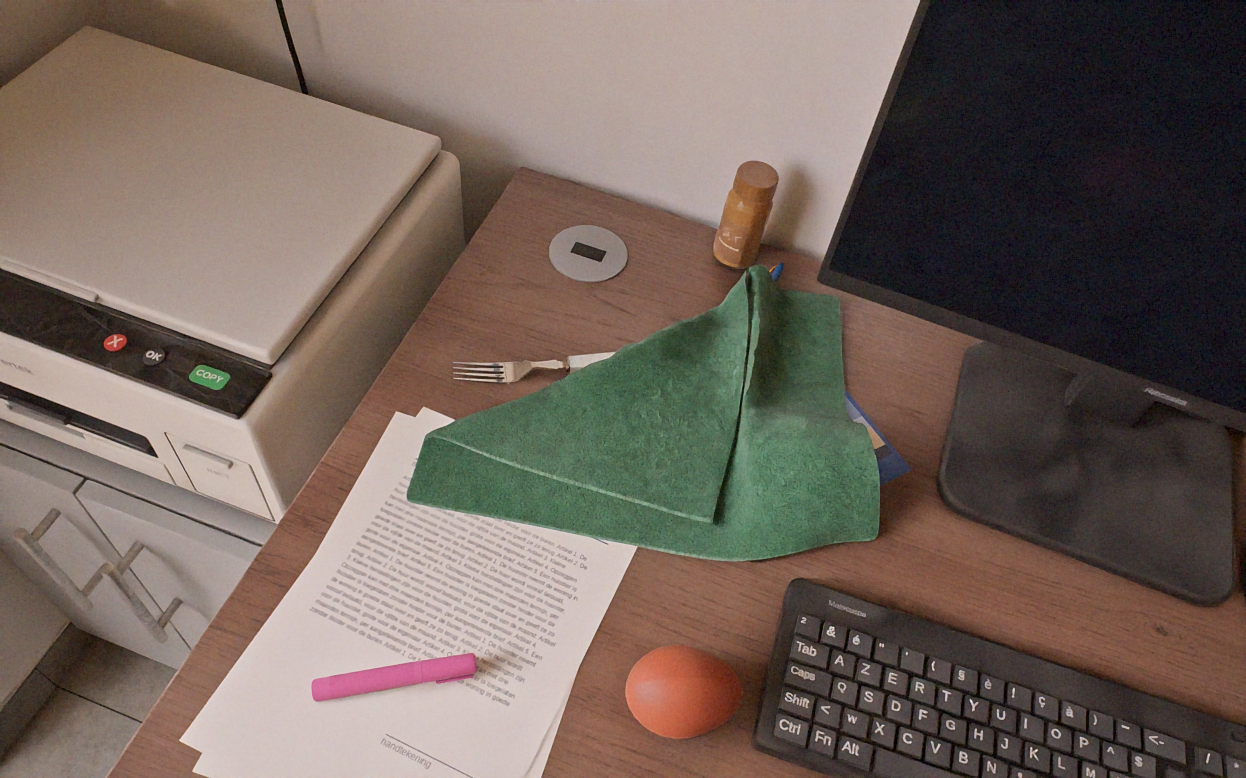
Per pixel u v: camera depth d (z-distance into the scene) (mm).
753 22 773
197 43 1011
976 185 614
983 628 696
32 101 867
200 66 921
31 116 854
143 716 1304
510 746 611
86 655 1347
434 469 724
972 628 695
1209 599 715
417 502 707
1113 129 552
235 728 601
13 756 1258
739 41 790
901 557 725
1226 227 571
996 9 526
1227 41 494
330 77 982
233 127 872
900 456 782
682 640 667
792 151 855
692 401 785
